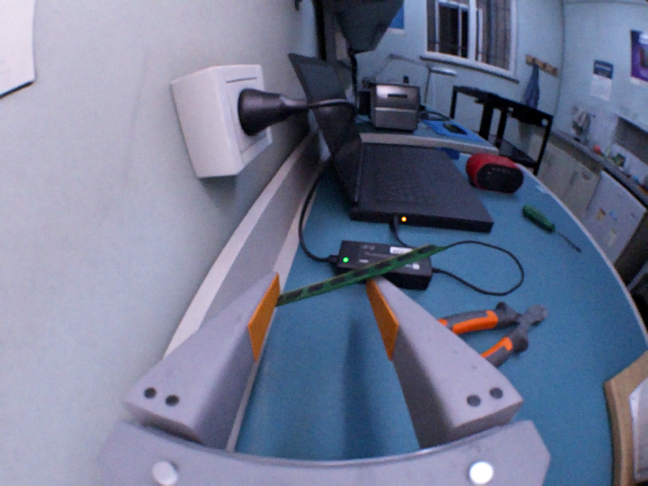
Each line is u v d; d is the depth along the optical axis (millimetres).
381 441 133
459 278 241
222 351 71
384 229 331
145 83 91
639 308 447
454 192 361
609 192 718
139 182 107
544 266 242
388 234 322
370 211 331
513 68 1471
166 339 132
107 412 68
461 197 348
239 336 84
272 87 280
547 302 198
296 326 223
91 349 71
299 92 410
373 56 1819
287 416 155
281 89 314
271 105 144
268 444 136
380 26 716
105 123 74
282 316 233
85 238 74
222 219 206
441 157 494
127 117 87
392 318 99
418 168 438
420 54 1694
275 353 201
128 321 101
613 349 107
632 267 610
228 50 162
